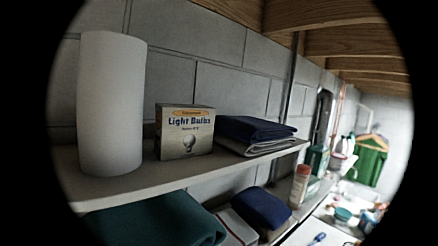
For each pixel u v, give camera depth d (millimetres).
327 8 462
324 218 1245
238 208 614
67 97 311
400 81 1075
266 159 432
